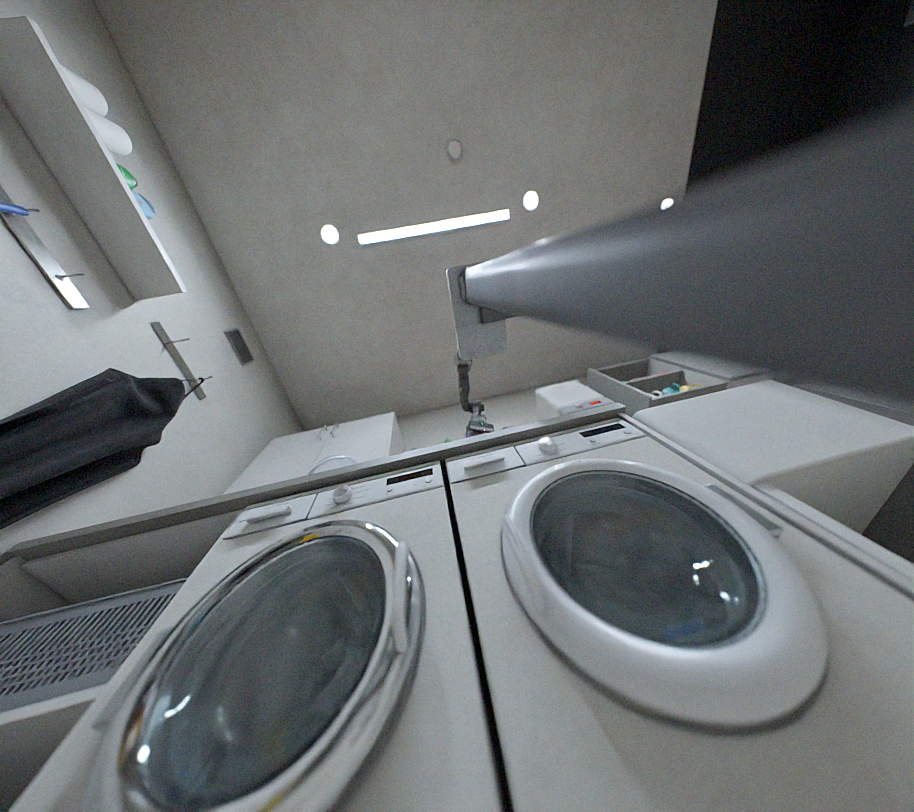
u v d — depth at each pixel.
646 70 1.849
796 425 0.727
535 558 0.462
